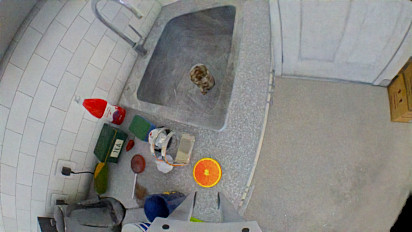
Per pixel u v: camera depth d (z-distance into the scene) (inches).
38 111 16.46
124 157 20.78
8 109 12.66
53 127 18.33
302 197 25.39
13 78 13.18
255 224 3.14
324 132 29.04
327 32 21.13
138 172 17.79
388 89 14.18
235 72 16.16
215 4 23.12
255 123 12.91
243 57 16.44
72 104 20.80
